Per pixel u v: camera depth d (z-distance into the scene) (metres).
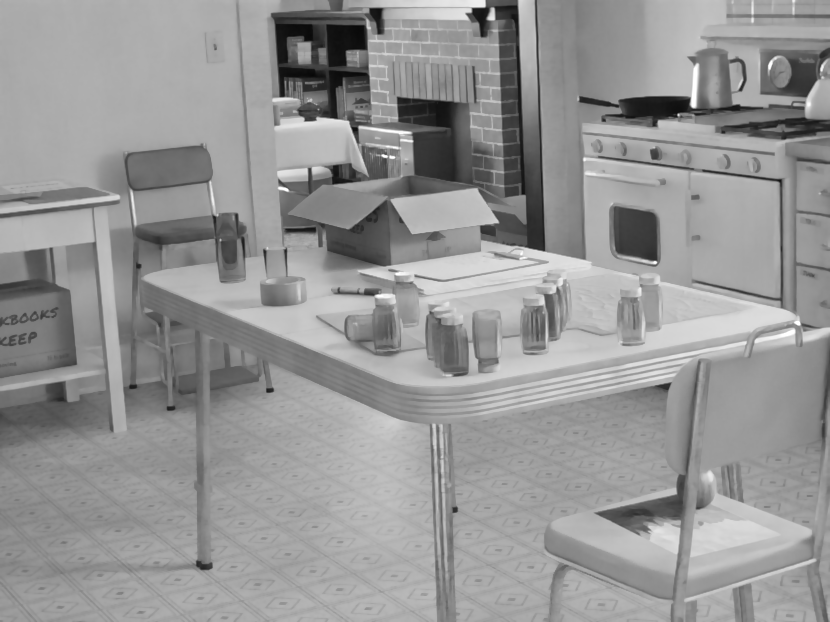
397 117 9.877
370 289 3.757
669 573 2.836
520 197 7.715
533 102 6.948
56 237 5.380
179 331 6.284
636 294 3.137
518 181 8.970
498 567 4.168
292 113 8.524
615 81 6.759
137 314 6.091
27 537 4.577
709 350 3.175
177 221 6.018
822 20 5.654
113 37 5.995
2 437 5.597
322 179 9.590
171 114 6.148
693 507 2.765
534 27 6.860
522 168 8.946
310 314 3.594
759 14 5.926
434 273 3.854
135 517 4.698
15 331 5.499
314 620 3.891
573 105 7.004
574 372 3.028
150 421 5.701
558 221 7.036
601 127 5.718
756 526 3.039
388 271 3.933
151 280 4.092
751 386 2.785
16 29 5.822
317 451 5.246
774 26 5.687
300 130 8.119
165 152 6.033
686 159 5.316
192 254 6.275
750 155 5.054
